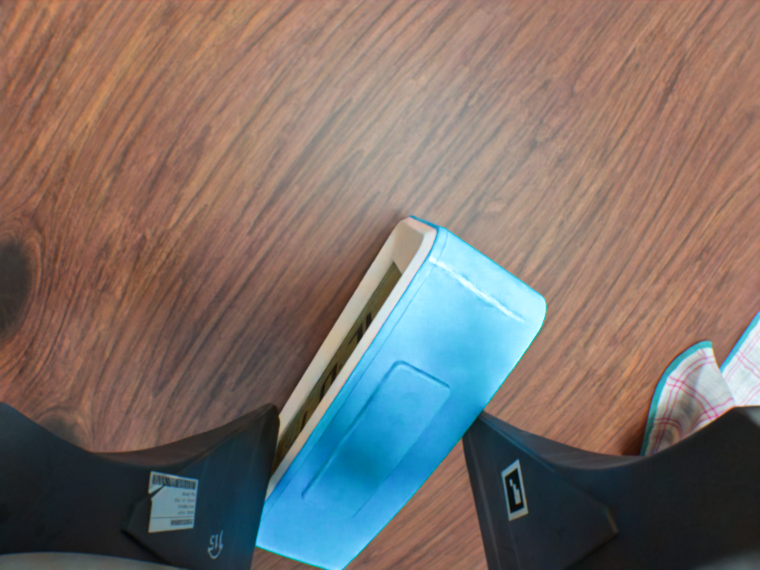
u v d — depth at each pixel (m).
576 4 0.156
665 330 0.197
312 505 0.119
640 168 0.176
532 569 0.071
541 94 0.166
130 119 0.158
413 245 0.126
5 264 0.167
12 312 0.173
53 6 0.142
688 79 0.167
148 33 0.149
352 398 0.114
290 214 0.173
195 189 0.167
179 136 0.162
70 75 0.150
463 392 0.117
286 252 0.176
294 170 0.169
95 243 0.169
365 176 0.171
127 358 0.182
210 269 0.175
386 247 0.169
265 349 0.185
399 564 0.222
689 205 0.182
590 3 0.156
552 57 0.162
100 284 0.173
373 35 0.157
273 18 0.153
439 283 0.108
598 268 0.186
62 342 0.178
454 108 0.166
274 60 0.157
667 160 0.176
